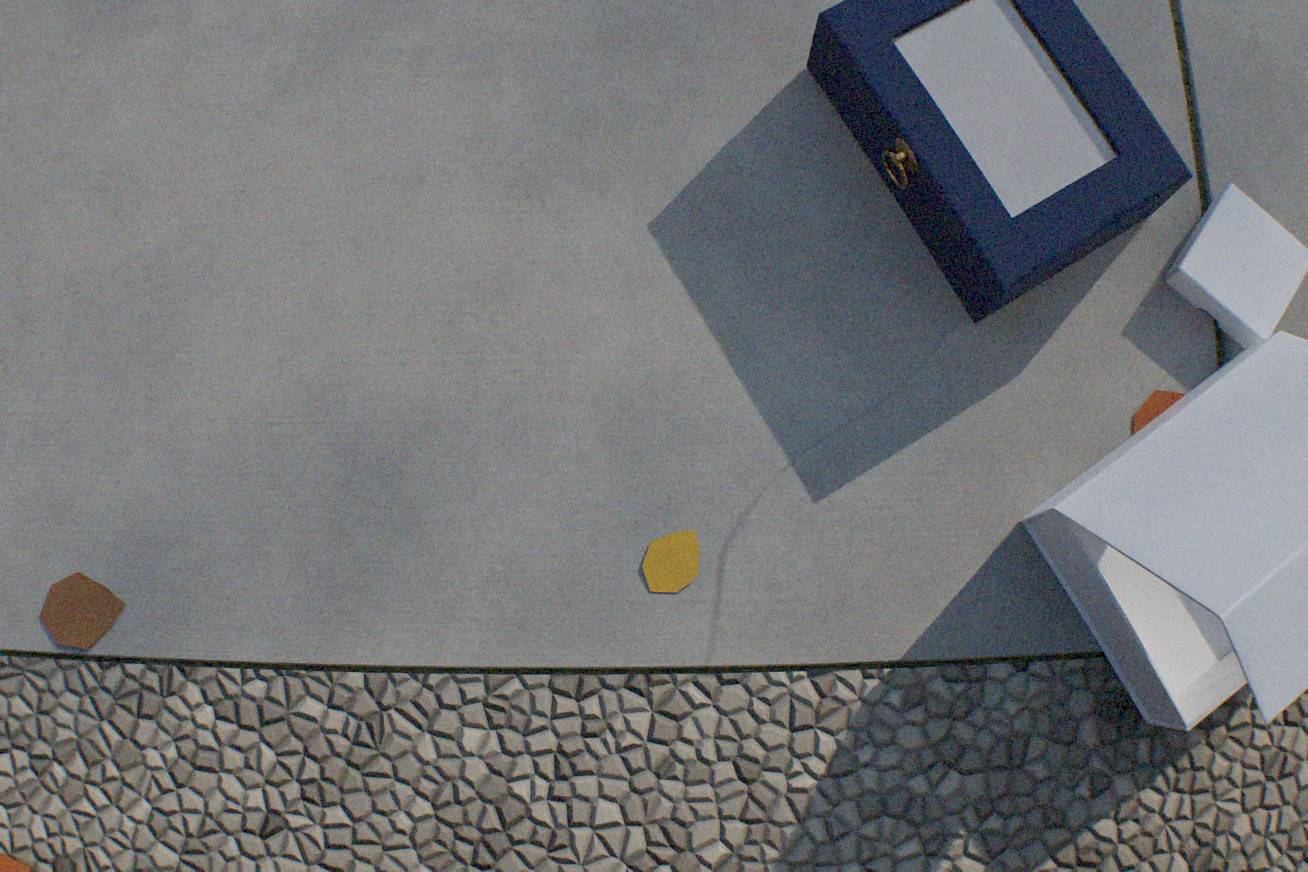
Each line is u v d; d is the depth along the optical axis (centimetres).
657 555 93.0
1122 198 87.4
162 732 91.6
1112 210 87.3
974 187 87.6
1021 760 90.6
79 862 90.0
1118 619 85.2
